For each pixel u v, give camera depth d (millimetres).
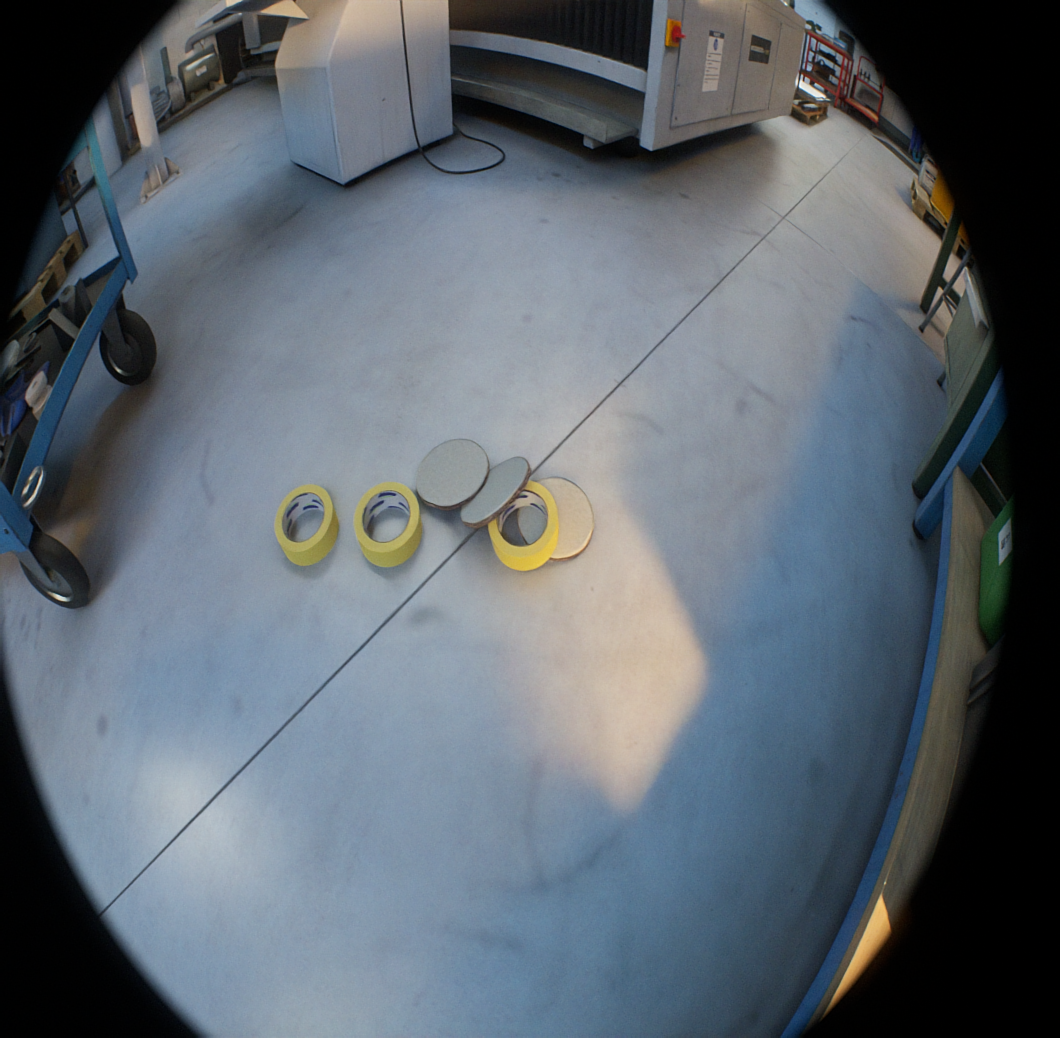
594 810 552
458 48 1713
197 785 538
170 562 720
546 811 553
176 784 533
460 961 455
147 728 568
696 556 730
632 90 1309
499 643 667
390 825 541
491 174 1413
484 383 912
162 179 1851
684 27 988
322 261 1166
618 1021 403
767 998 382
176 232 1440
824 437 863
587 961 451
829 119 3206
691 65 1123
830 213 1560
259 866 494
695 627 671
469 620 684
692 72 1148
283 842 516
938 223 1939
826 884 451
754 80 1485
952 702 372
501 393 899
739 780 554
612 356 954
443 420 867
